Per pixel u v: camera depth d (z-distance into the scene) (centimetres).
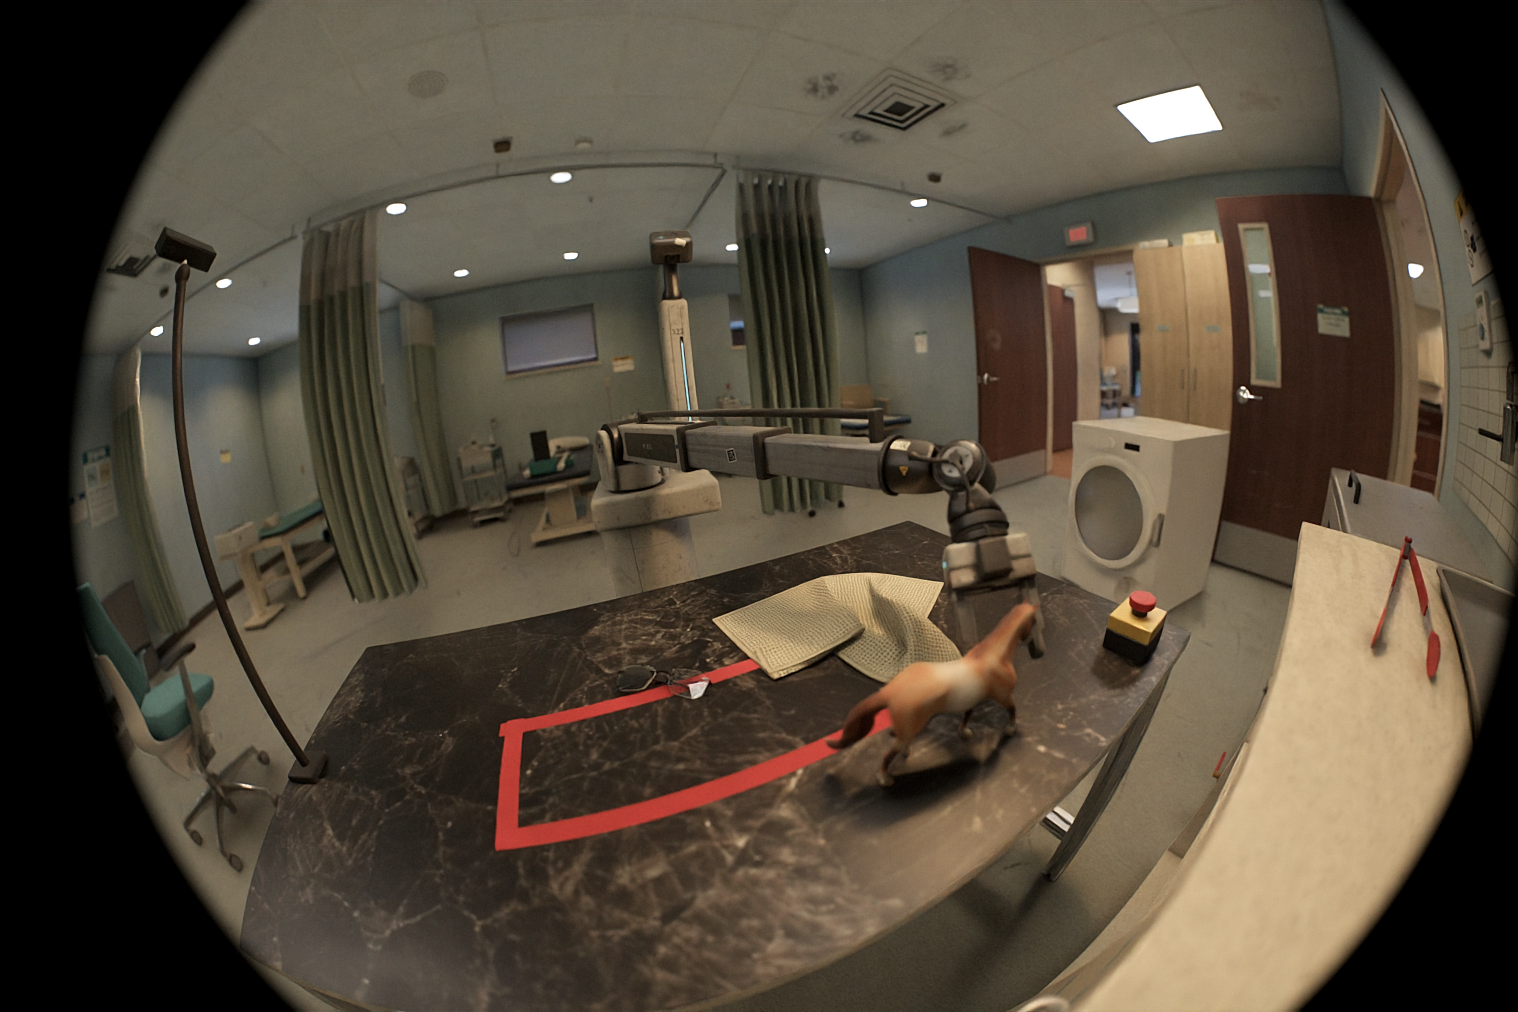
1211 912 6.0
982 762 35.8
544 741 41.2
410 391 334.6
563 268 416.9
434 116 110.0
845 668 54.5
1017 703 42.9
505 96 121.0
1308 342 107.1
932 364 525.3
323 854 14.2
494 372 429.0
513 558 298.6
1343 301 79.9
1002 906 60.5
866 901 23.5
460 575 266.8
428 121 110.9
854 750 40.4
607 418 502.3
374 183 132.4
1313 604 20.9
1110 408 916.5
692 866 27.4
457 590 241.9
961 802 31.7
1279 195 93.2
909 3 100.6
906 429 598.8
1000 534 43.4
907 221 397.7
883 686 50.1
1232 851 8.2
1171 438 132.8
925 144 231.2
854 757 39.5
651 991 15.2
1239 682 96.7
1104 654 47.0
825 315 286.7
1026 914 56.4
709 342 540.8
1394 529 24.2
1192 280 194.5
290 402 292.8
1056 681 44.8
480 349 415.5
